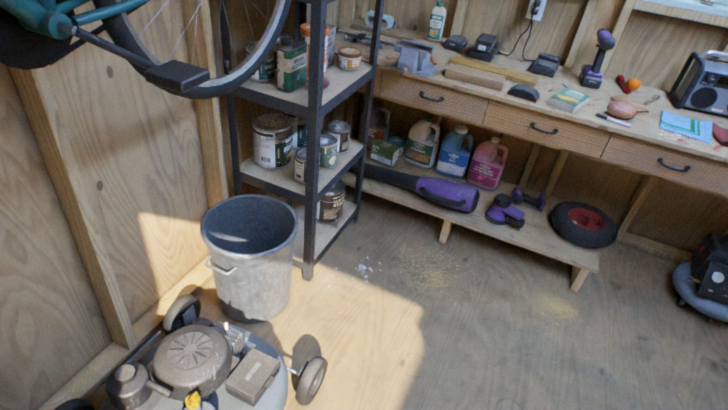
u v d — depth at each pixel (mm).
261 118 1979
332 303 2091
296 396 1616
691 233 2547
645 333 2143
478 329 2060
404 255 2392
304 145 2161
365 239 2459
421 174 2684
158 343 1663
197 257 2122
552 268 2431
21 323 1385
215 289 2085
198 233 2066
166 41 1533
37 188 1287
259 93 1702
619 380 1925
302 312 2033
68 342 1579
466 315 2117
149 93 1541
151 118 1586
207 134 1819
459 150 2589
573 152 1939
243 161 2208
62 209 1379
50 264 1409
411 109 2865
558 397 1833
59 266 1442
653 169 1822
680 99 2024
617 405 1832
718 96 1918
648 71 2224
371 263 2320
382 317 2057
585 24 2153
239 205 1955
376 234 2500
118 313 1630
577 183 2669
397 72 2027
